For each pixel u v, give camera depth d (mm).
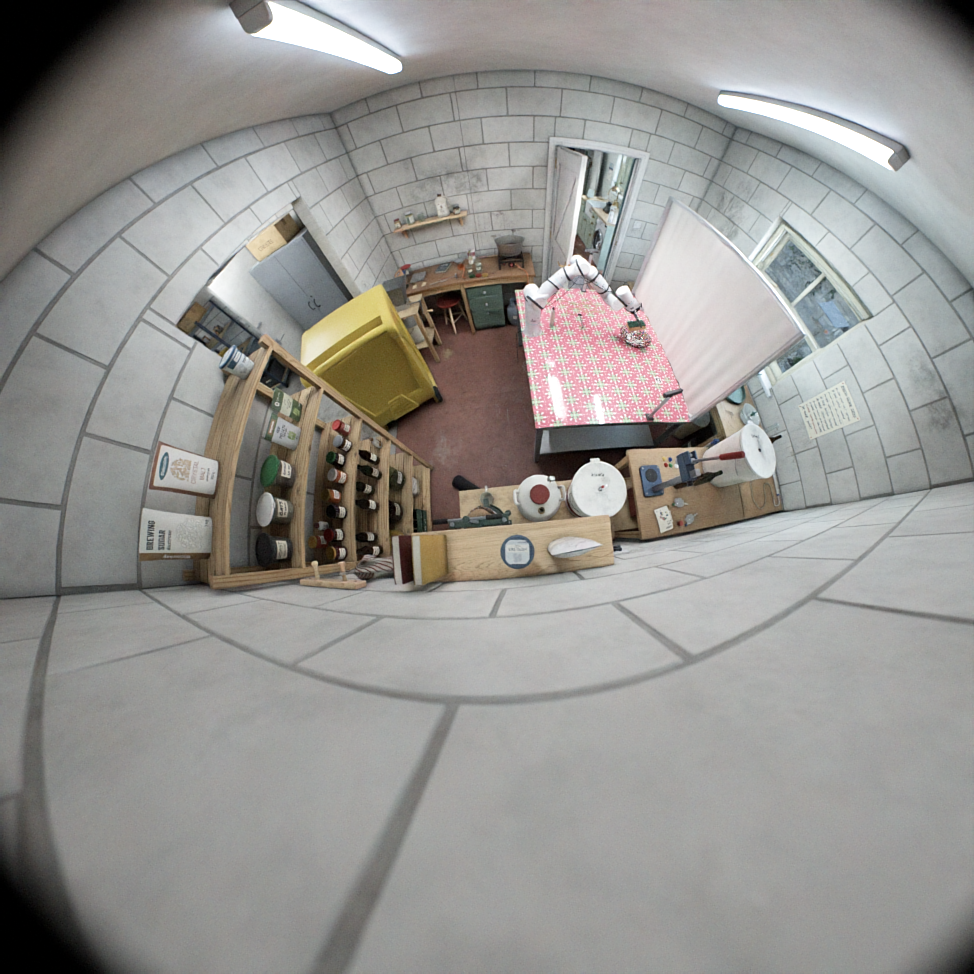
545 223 1504
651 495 1310
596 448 2069
